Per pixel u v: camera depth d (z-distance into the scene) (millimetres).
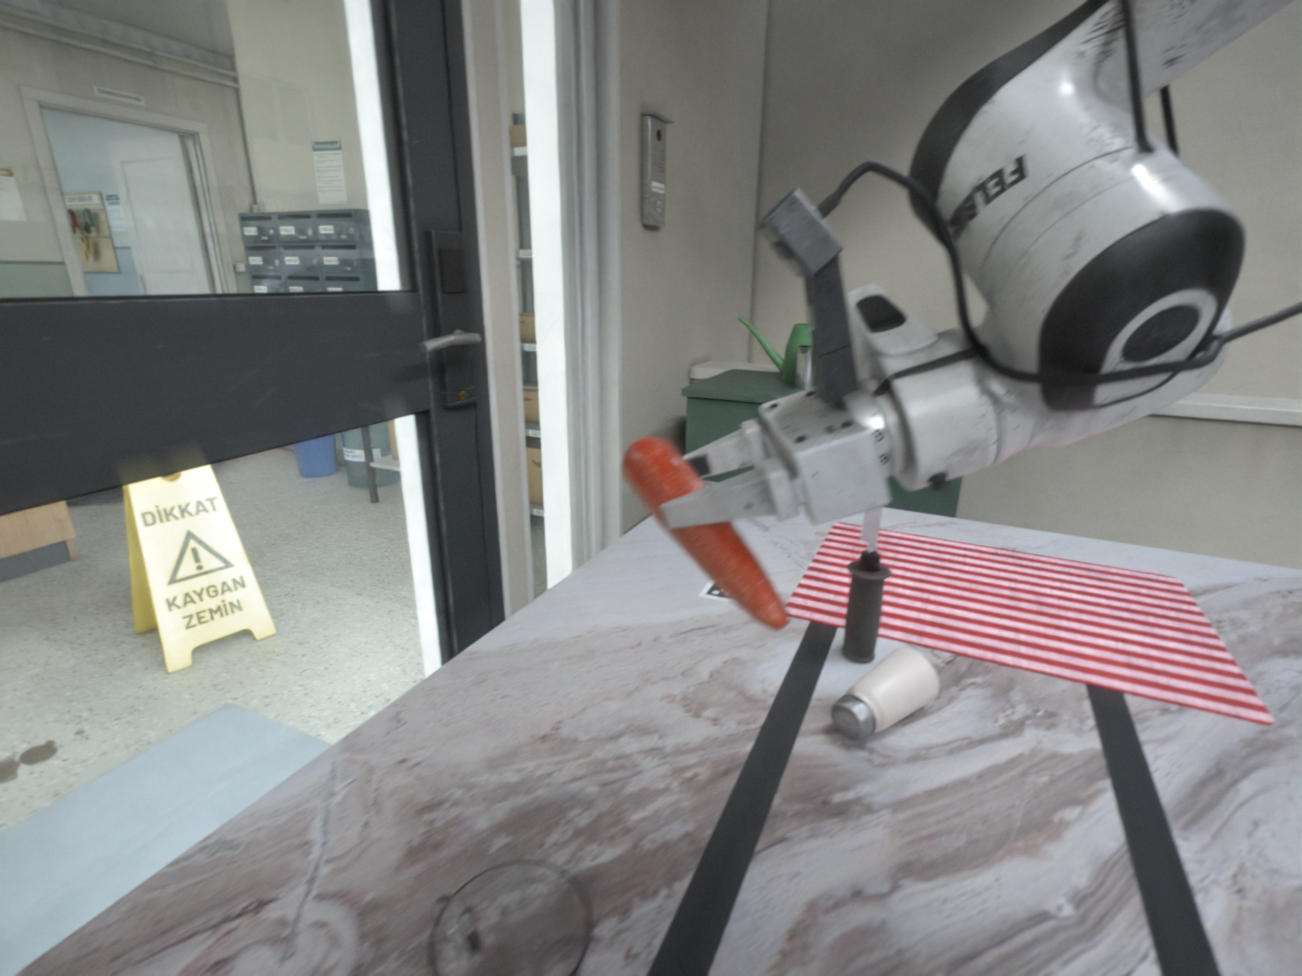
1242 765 568
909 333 382
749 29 2104
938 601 846
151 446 676
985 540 1051
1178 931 422
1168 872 464
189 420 706
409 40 900
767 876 457
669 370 1895
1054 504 1733
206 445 726
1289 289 1891
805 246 350
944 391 355
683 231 1847
